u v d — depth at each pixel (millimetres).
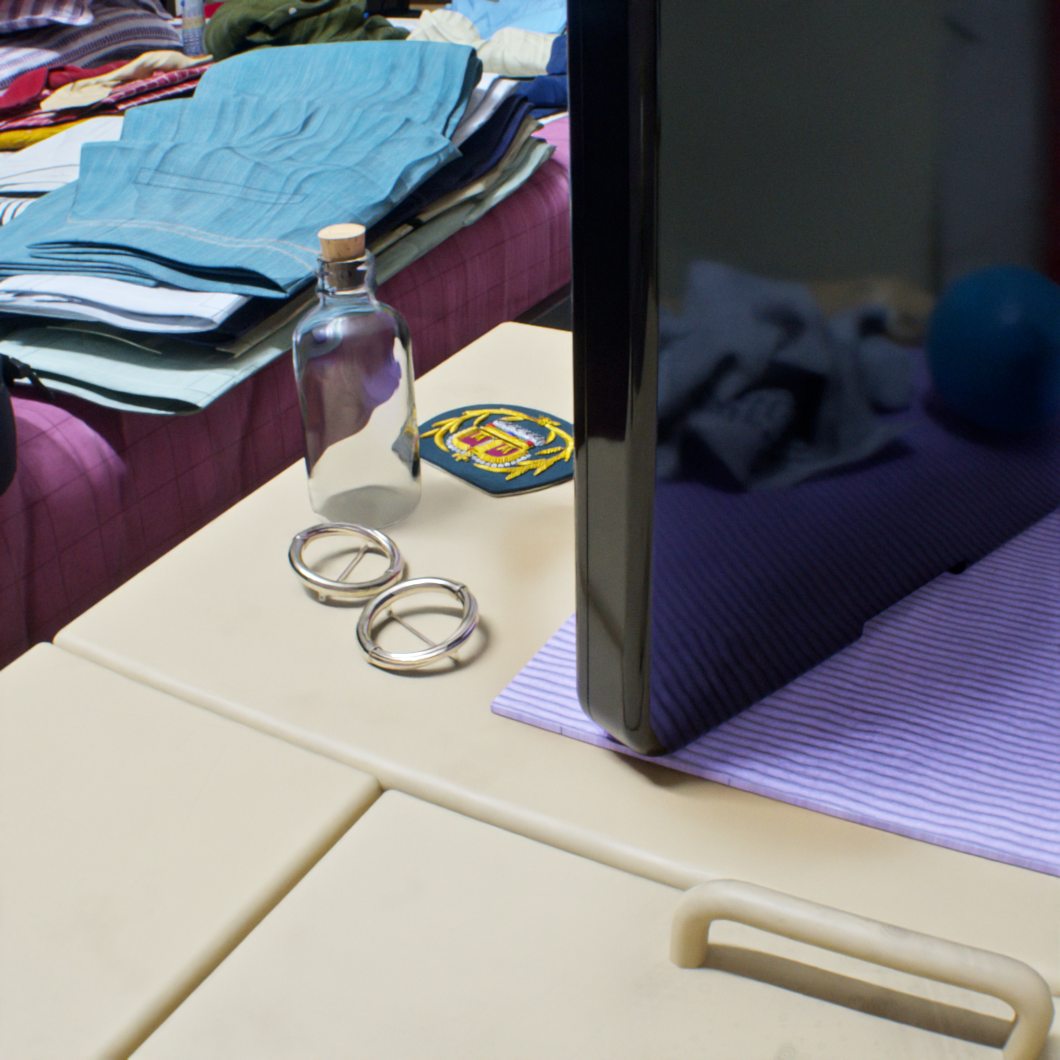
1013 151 327
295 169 808
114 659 379
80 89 1337
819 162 276
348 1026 259
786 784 318
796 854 300
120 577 730
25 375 602
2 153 1340
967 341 345
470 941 281
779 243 277
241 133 896
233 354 721
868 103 279
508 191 1029
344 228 407
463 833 313
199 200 789
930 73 290
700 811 316
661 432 275
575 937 281
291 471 482
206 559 428
